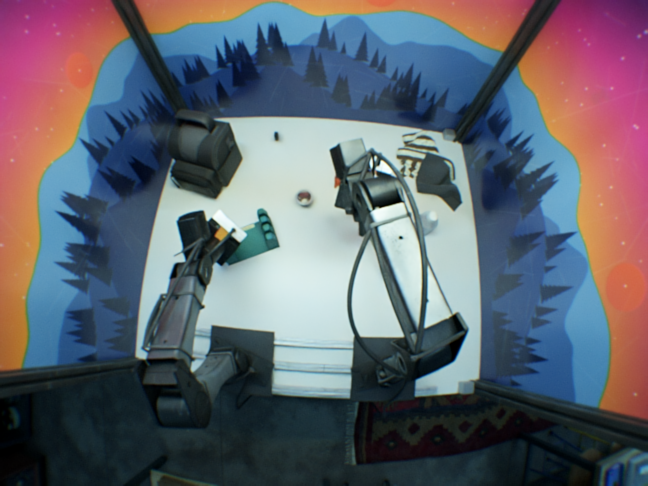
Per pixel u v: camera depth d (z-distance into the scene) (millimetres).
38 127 327
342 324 781
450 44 589
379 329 780
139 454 1272
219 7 508
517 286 626
